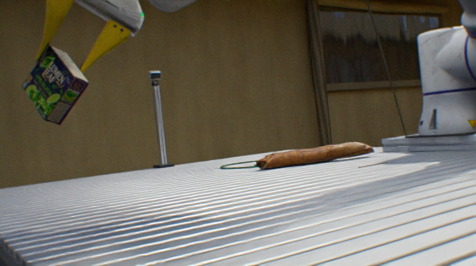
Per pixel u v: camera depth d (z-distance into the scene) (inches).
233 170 58.64
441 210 23.97
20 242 26.52
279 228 23.70
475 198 26.08
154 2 38.29
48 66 27.46
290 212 27.60
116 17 28.96
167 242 23.07
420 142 58.16
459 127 54.19
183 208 33.25
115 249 22.65
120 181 58.50
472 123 54.06
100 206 38.00
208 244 21.86
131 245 23.17
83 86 26.75
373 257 17.32
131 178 61.24
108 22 28.85
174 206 34.24
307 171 48.67
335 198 30.80
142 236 25.02
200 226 26.42
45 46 27.53
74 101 27.02
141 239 24.31
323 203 29.43
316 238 20.96
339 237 20.72
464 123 54.12
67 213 35.92
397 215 23.89
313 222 24.29
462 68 53.44
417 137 57.68
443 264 15.94
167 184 49.64
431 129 56.58
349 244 19.42
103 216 32.85
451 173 36.69
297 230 22.87
